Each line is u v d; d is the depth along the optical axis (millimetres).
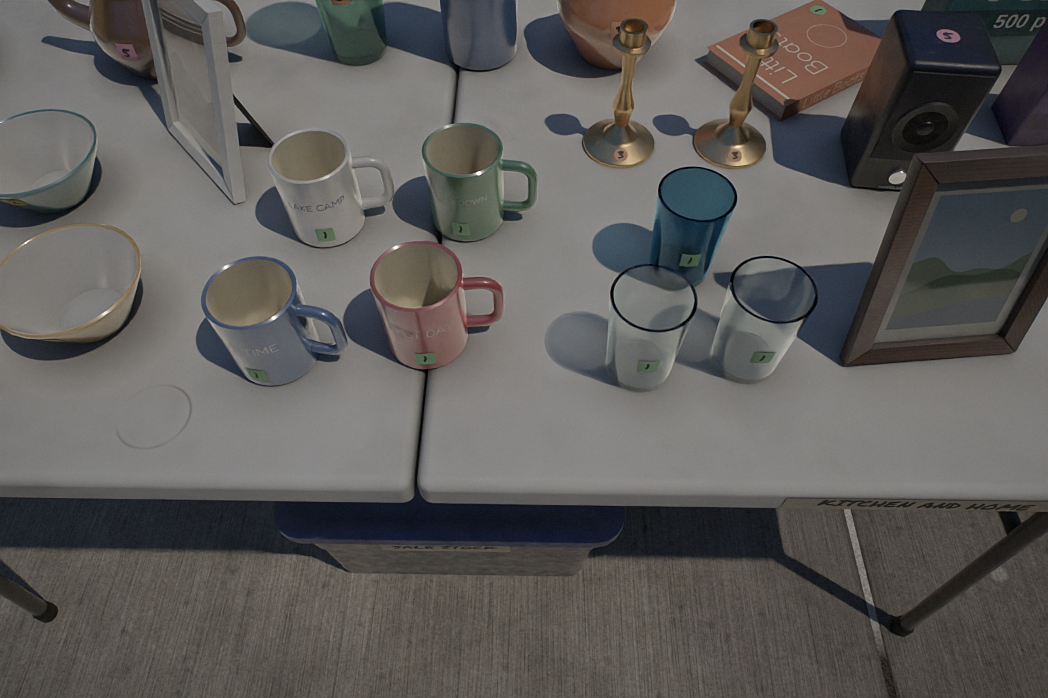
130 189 826
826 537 1354
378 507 1096
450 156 769
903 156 772
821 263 759
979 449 639
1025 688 1209
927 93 708
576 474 628
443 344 660
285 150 739
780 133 872
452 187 711
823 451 639
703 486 624
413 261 670
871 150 774
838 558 1332
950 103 714
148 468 634
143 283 749
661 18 869
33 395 676
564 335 710
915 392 672
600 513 1086
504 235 783
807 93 879
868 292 632
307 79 935
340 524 1076
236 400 671
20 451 644
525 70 943
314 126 884
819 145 860
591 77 934
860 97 807
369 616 1279
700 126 880
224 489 634
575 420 658
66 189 764
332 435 651
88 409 667
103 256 723
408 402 670
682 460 635
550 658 1239
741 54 923
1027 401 666
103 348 704
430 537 1065
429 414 663
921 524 1367
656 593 1299
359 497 643
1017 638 1253
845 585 1305
